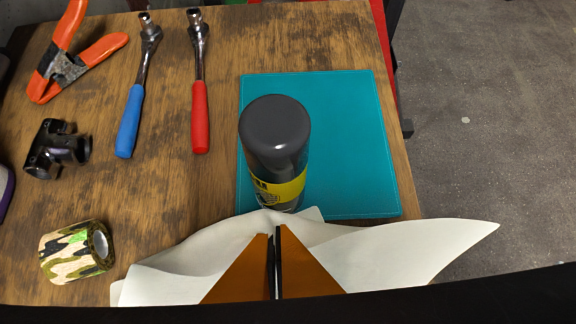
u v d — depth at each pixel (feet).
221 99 1.360
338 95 1.348
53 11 1.974
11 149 1.260
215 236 0.444
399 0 3.557
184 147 1.256
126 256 1.064
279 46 1.498
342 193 1.149
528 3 6.150
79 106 1.354
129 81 1.413
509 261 3.845
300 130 0.717
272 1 6.077
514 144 4.615
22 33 1.593
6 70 1.422
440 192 4.287
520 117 4.837
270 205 1.008
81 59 1.459
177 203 1.151
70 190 1.175
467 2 6.097
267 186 0.870
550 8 6.107
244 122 0.728
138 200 1.156
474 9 6.002
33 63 1.484
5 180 1.121
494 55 5.439
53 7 1.972
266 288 0.314
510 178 4.365
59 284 0.943
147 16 1.405
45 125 1.166
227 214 1.131
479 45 5.546
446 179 4.372
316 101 1.335
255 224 0.429
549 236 3.972
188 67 1.444
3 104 1.371
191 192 1.170
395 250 0.688
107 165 1.222
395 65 4.107
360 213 1.115
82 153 1.231
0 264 1.041
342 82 1.379
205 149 1.197
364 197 1.141
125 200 1.157
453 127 4.755
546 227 4.029
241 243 0.464
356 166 1.197
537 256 3.859
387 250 0.682
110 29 1.574
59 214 1.131
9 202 1.141
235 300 0.260
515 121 4.803
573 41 5.667
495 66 5.320
